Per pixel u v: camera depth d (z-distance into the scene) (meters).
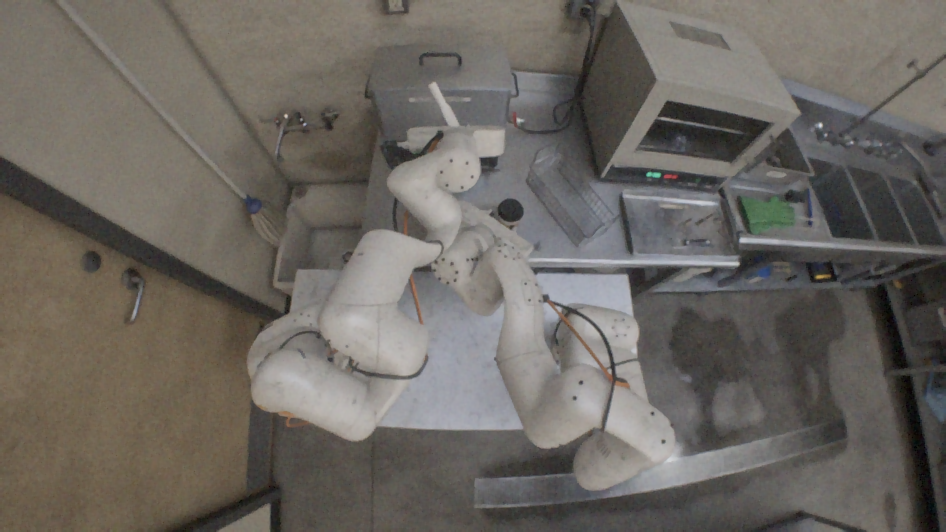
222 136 1.075
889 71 0.731
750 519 1.325
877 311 1.744
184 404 0.934
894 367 1.585
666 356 1.669
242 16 0.776
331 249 1.833
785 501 1.342
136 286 0.763
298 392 0.364
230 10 0.749
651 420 0.380
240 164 1.213
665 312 1.755
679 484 1.426
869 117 0.902
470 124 0.795
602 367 0.409
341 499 1.412
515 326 0.498
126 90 0.628
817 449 1.433
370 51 0.962
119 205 0.660
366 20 0.853
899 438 1.403
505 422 0.862
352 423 0.395
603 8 0.796
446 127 0.660
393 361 0.388
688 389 1.603
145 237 0.757
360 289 0.385
